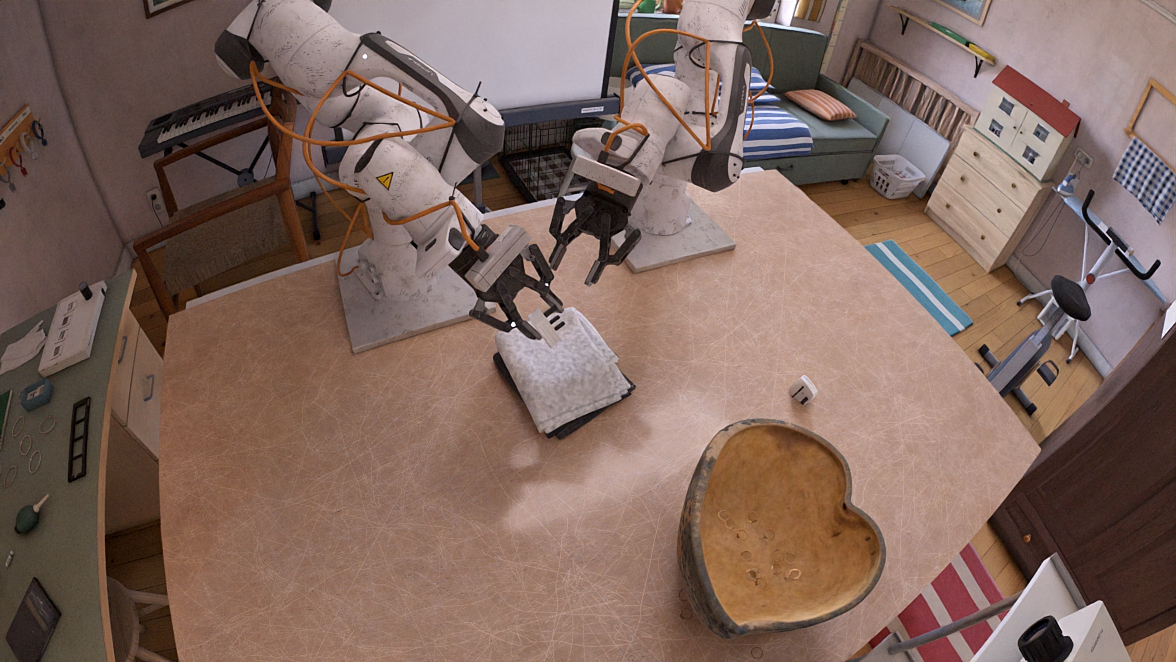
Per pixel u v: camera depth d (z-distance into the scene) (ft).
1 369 2.732
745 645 2.318
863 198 10.716
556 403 2.982
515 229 2.043
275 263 7.393
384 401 3.036
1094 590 3.819
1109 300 7.555
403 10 4.077
